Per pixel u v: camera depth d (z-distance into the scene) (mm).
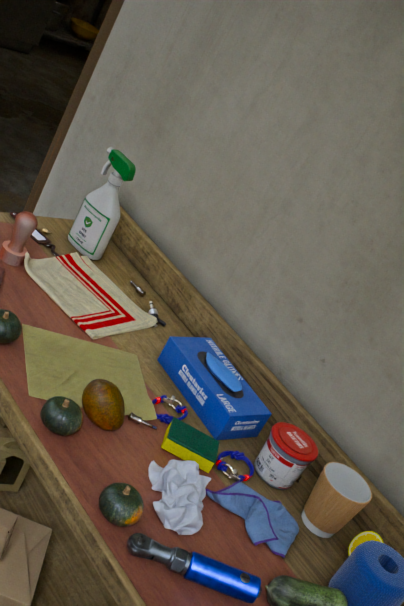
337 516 1458
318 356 1696
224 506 1418
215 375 1651
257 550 1377
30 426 1358
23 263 1778
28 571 1869
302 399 1724
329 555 1462
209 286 1912
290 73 1747
